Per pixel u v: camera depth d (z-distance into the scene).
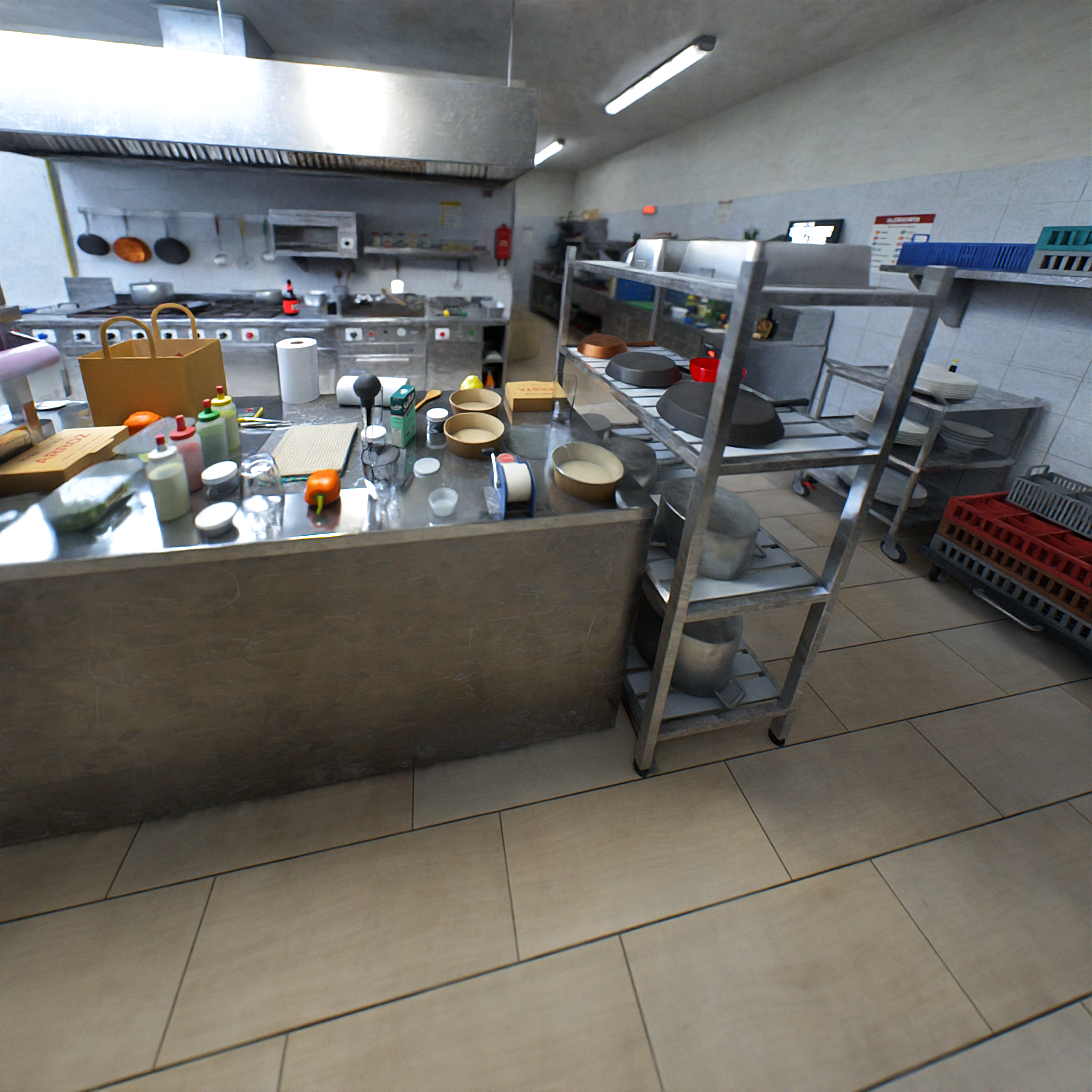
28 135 2.420
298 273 3.075
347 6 2.088
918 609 1.483
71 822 0.829
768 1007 0.694
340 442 1.038
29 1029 0.650
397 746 0.936
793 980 0.720
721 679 1.031
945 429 1.791
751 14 2.019
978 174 1.860
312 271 3.089
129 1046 0.640
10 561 0.660
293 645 0.804
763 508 2.024
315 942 0.740
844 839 0.895
